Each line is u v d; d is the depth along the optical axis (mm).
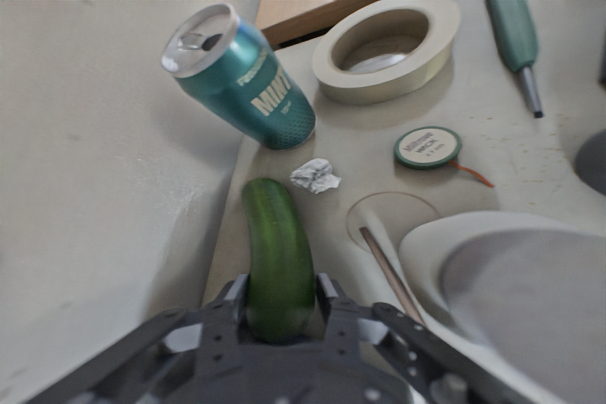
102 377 58
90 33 135
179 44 116
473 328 53
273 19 236
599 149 103
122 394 64
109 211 150
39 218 121
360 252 152
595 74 123
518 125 132
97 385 57
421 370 72
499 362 110
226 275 197
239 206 212
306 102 165
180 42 117
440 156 136
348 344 68
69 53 128
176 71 108
